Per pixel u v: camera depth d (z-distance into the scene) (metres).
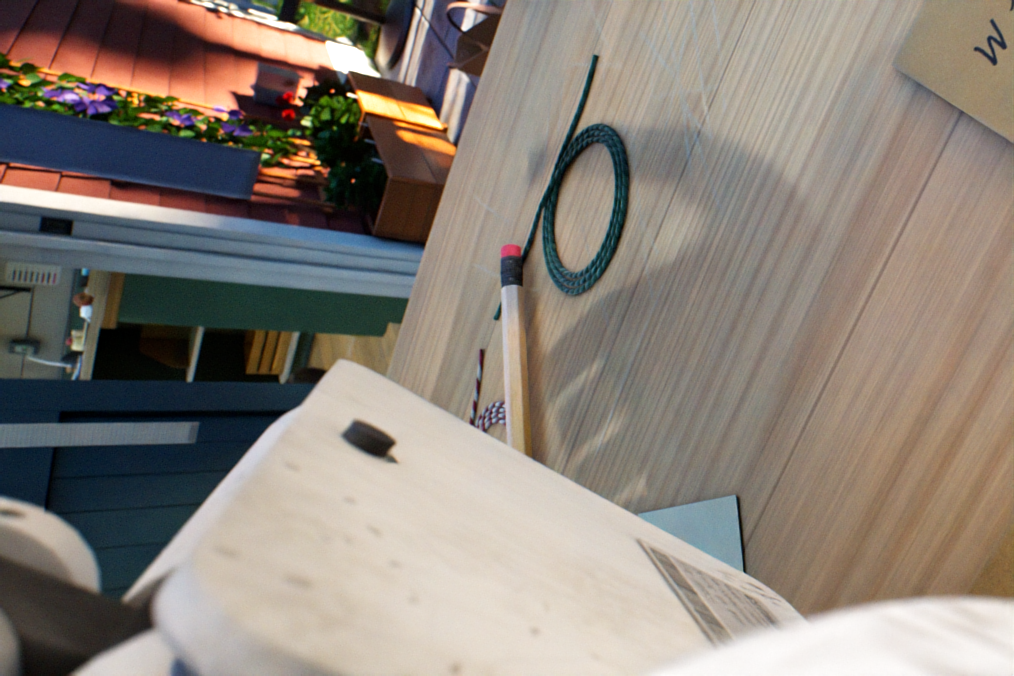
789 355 0.180
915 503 0.150
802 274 0.181
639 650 0.060
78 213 1.751
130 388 1.268
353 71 2.888
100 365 3.474
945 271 0.153
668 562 0.098
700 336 0.205
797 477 0.173
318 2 3.328
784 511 0.175
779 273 0.187
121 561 0.975
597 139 0.257
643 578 0.083
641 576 0.083
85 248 1.776
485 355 0.302
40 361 3.469
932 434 0.150
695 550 0.121
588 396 0.241
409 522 0.055
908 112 0.166
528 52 0.315
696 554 0.118
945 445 0.148
